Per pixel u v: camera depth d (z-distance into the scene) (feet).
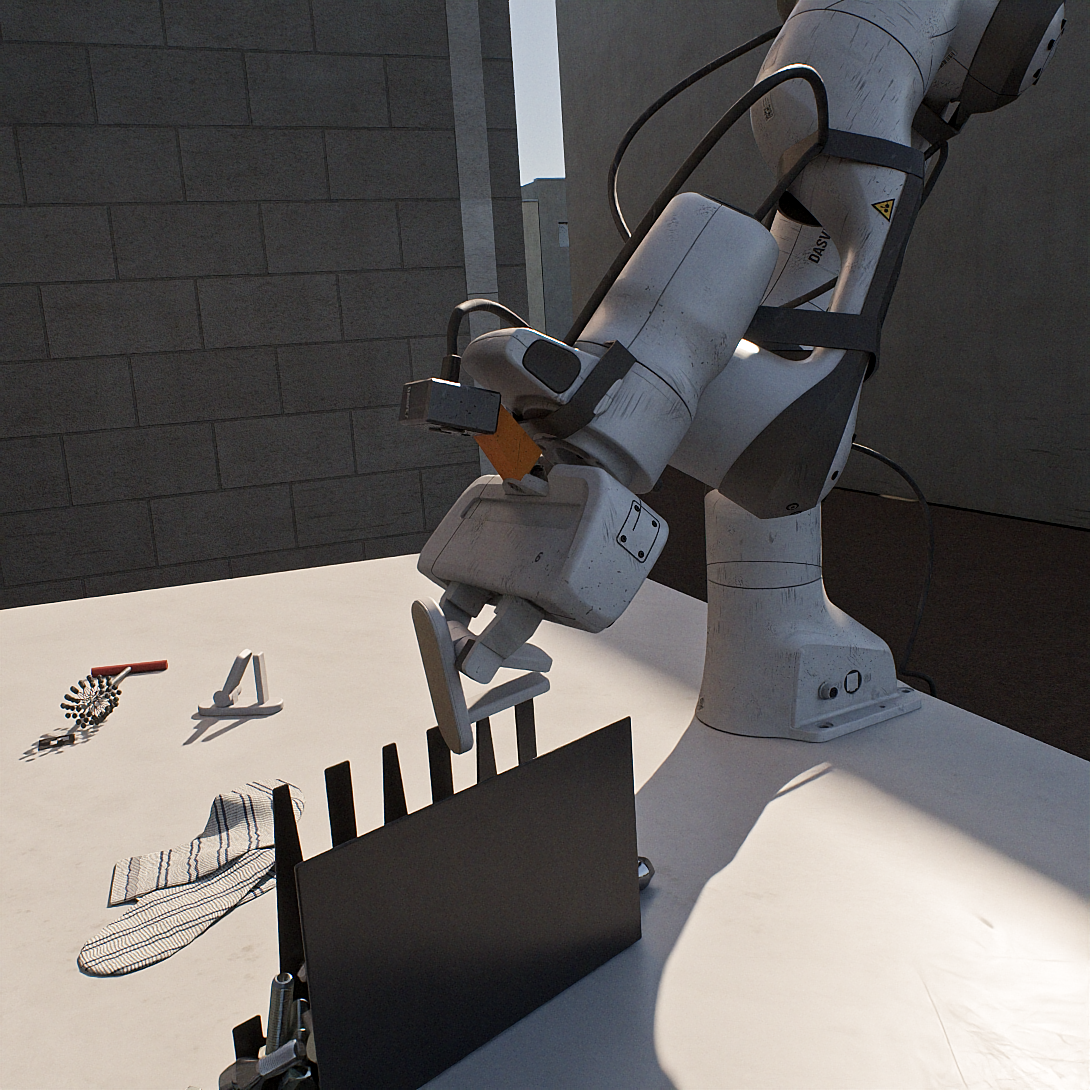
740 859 2.599
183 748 3.565
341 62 10.084
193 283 9.886
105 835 2.952
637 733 3.442
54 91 9.213
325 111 10.097
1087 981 2.053
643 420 1.946
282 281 10.188
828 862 2.559
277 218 10.081
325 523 10.713
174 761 3.456
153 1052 2.020
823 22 2.327
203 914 2.468
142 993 2.209
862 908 2.353
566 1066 1.909
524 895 2.003
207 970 2.276
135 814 3.075
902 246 2.285
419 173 10.528
